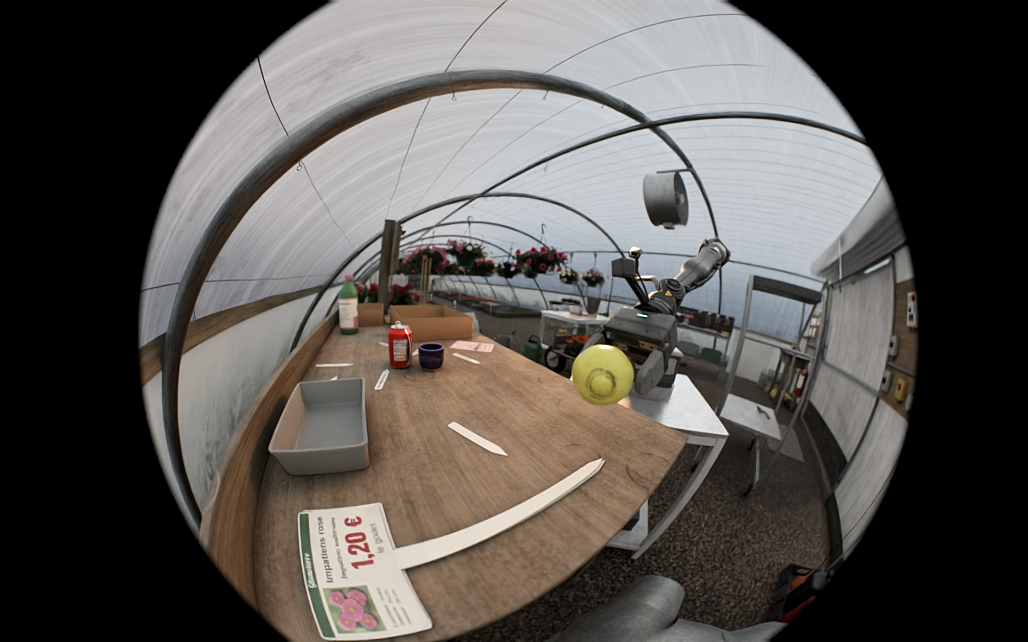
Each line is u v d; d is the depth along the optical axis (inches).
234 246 6.42
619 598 8.60
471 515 7.49
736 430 62.57
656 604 6.32
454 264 195.60
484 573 4.83
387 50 3.44
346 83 4.25
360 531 4.79
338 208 22.87
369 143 13.94
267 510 2.81
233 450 2.59
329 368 17.52
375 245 91.68
